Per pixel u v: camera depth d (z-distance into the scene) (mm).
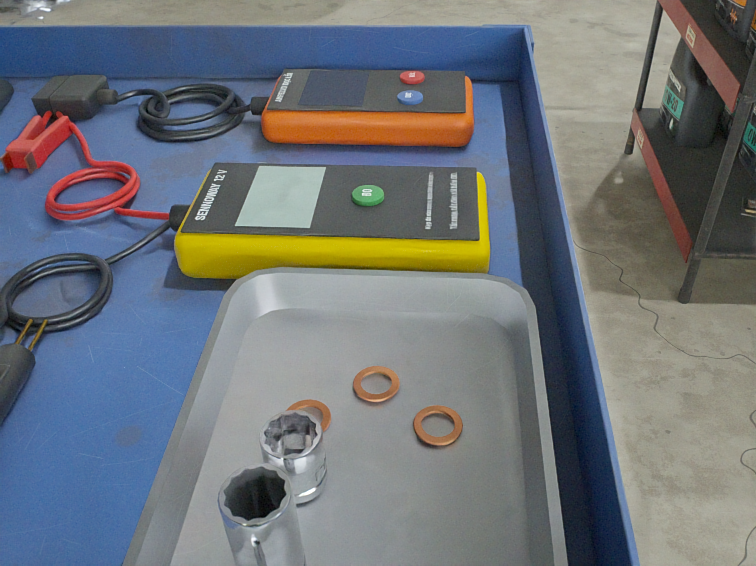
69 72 617
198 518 275
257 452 300
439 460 295
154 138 530
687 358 1493
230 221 387
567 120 2318
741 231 1595
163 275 404
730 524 1196
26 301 390
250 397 323
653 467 1288
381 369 330
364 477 289
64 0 3388
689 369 1469
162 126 544
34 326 368
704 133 1856
